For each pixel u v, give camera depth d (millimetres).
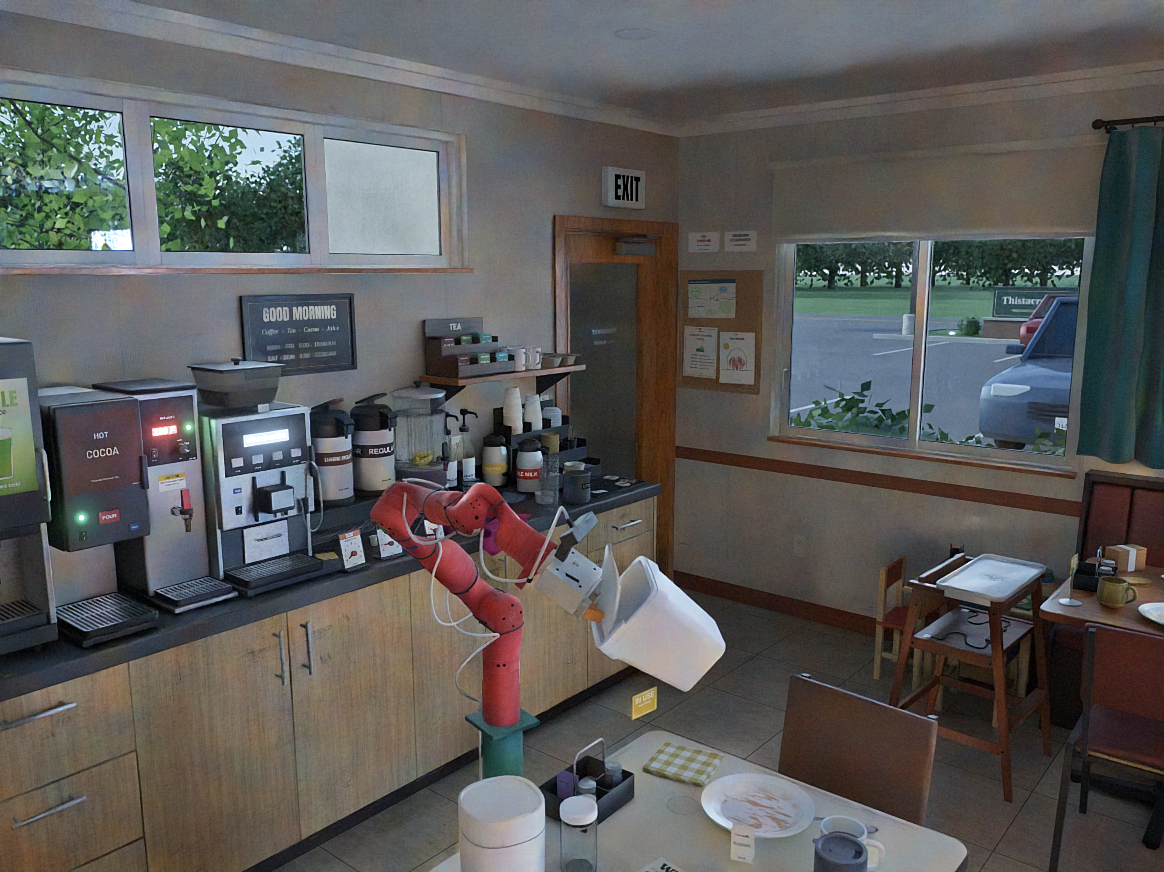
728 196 4996
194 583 2738
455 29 3165
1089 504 4023
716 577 5385
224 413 2803
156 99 2996
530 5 2881
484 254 4117
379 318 3719
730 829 1838
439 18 3027
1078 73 3840
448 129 3881
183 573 2748
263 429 2823
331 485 3383
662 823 1896
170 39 2953
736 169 4944
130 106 2980
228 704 2676
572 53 3520
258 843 2806
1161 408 3716
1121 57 3611
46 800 2318
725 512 5285
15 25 2637
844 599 4889
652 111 4809
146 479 2445
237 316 3252
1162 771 2707
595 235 4791
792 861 1773
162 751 2538
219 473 2732
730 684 4257
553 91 4265
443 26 3126
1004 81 4021
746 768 2104
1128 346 3741
